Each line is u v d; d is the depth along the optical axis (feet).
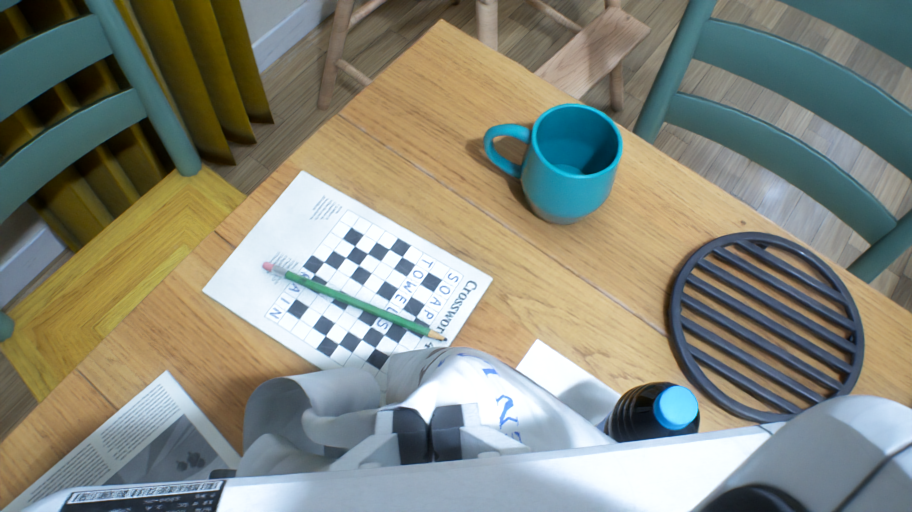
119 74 3.738
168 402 1.850
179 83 4.083
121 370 1.903
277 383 1.325
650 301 2.051
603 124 2.001
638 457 0.526
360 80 4.774
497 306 2.028
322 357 1.930
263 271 2.038
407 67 2.408
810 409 0.184
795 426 0.183
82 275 3.088
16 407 4.268
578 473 0.513
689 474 0.499
